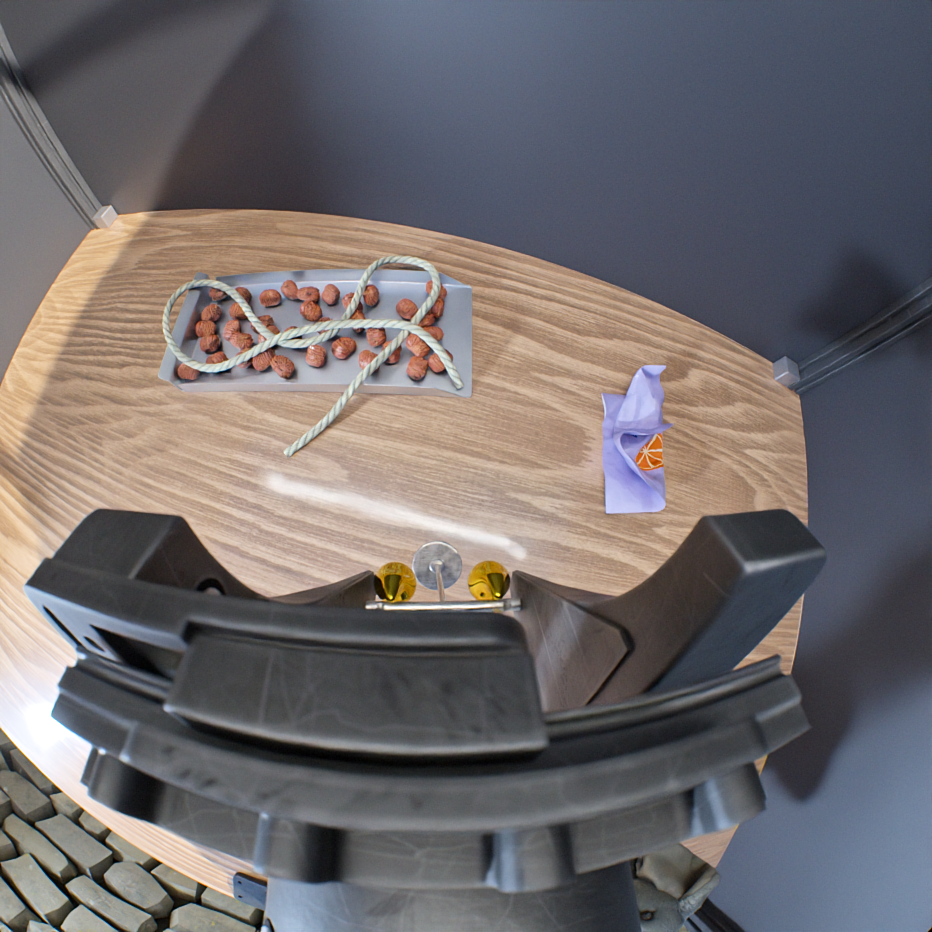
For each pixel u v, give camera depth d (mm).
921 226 149
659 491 376
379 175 396
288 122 312
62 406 347
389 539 372
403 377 418
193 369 368
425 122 312
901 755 127
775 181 241
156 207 443
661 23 139
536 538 391
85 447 342
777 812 254
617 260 452
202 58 193
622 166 312
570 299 480
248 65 221
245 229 455
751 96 168
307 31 191
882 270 242
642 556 400
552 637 93
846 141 143
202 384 364
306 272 420
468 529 385
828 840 143
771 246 322
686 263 412
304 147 353
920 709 136
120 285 407
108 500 333
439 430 408
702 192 302
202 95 247
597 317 478
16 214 227
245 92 258
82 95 161
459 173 378
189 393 382
